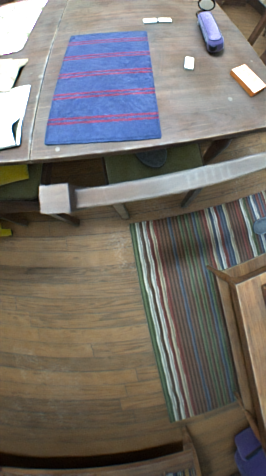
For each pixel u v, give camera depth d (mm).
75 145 377
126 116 419
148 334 615
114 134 394
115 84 466
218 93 479
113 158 661
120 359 521
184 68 513
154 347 571
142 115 423
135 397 396
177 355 546
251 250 873
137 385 439
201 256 860
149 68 503
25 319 568
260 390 236
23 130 383
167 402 382
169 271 812
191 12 704
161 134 406
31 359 443
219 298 729
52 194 170
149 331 622
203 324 648
